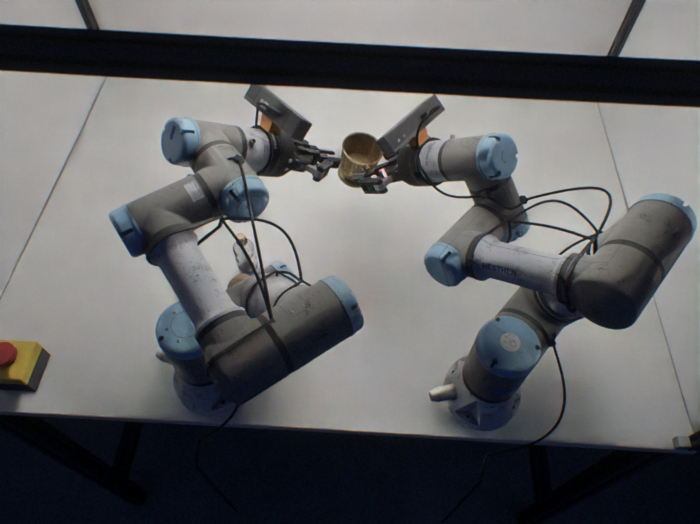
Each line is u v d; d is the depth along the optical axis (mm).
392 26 1254
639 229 614
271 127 787
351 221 1145
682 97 324
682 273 969
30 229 1103
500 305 1040
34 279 1047
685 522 1680
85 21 1262
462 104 1358
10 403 913
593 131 1315
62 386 931
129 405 916
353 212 1158
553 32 1247
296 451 1768
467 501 1697
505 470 1751
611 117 1288
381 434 909
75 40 326
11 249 1047
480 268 710
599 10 1199
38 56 327
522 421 917
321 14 1238
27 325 993
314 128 1298
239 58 316
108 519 1645
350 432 908
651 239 603
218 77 327
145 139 1263
